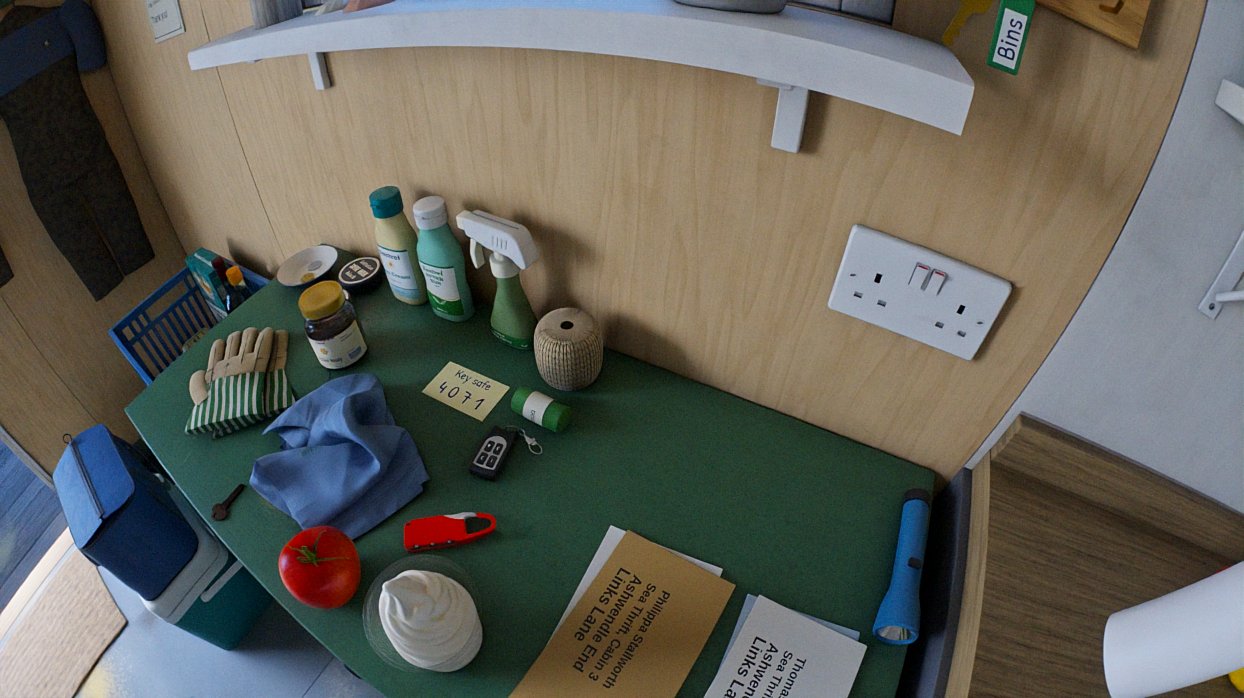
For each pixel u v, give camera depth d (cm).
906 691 35.4
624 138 43.2
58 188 86.0
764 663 36.0
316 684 100.4
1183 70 15.4
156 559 78.9
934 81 17.8
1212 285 20.9
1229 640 7.8
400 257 62.5
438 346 62.8
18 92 63.4
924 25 25.4
